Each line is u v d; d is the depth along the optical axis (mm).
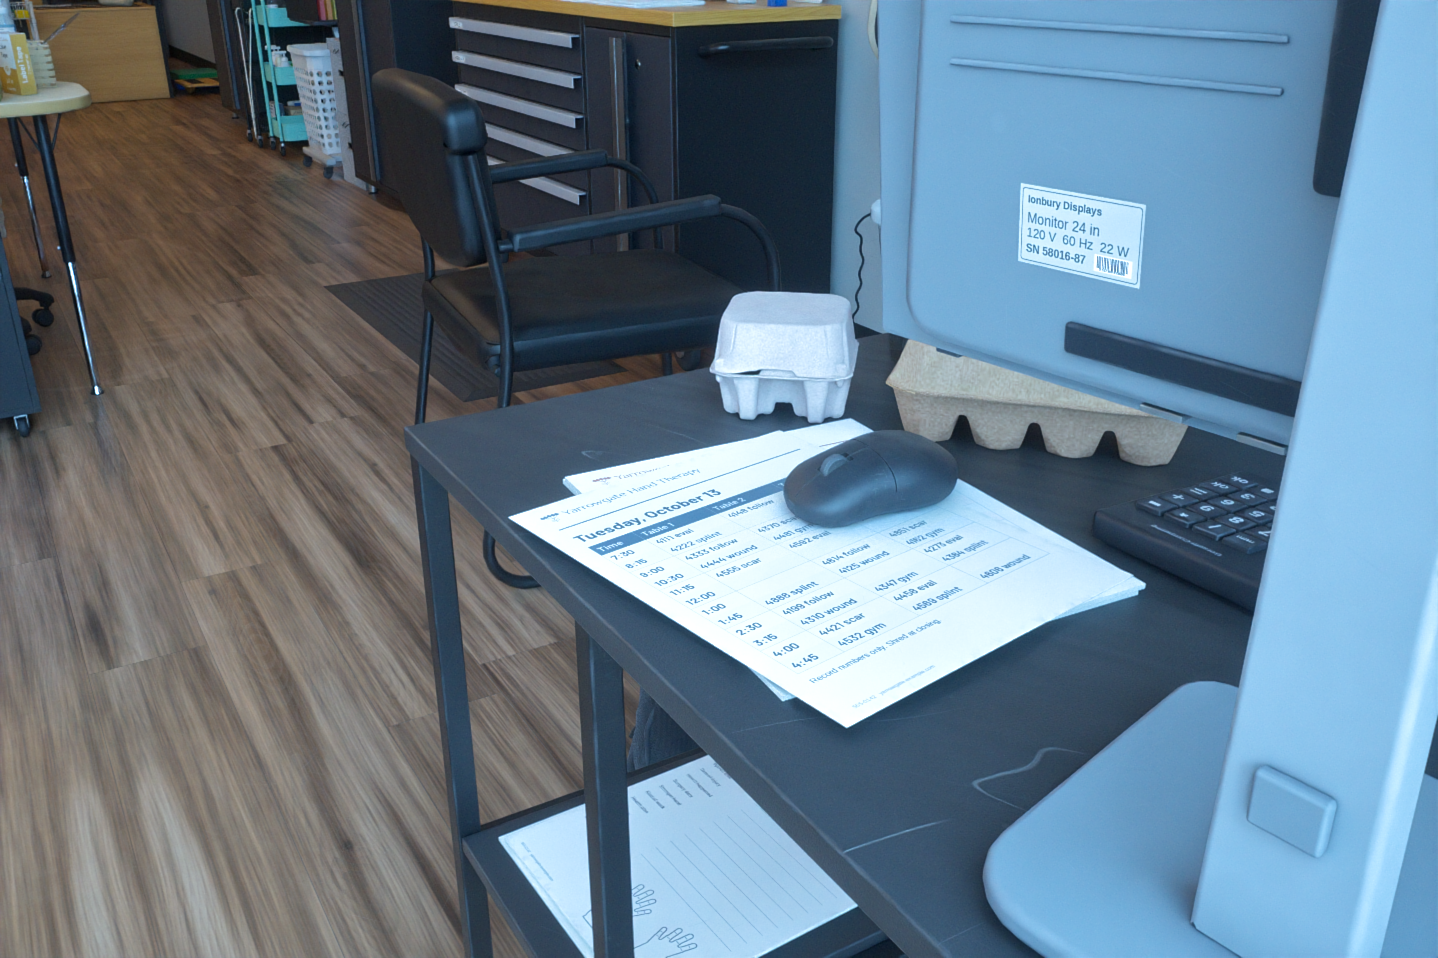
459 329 2215
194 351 3526
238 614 2166
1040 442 863
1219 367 440
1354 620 350
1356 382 333
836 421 886
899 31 532
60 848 1616
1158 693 580
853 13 3130
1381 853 364
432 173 2054
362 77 5107
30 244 4752
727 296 2282
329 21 5712
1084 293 478
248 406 3115
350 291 4057
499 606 2186
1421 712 348
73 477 2716
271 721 1872
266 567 2326
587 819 736
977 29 476
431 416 3042
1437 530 326
